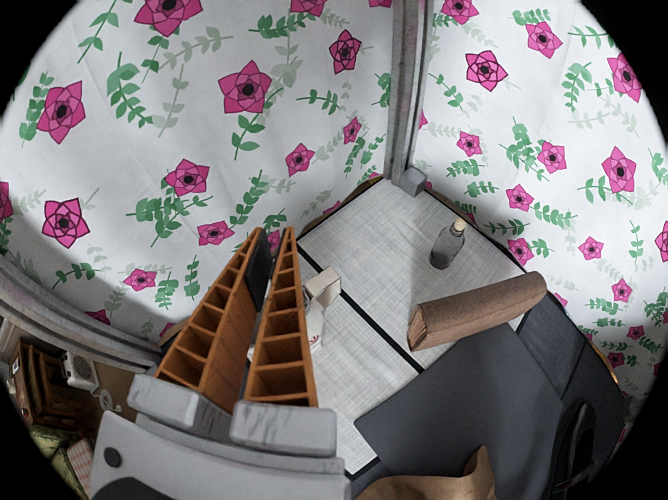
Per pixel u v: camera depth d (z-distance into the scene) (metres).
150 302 0.286
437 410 0.268
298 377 0.070
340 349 0.329
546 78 0.159
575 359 0.256
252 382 0.059
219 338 0.071
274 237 0.397
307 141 0.309
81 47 0.064
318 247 0.415
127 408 0.816
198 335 0.077
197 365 0.071
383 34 0.245
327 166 0.361
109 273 0.211
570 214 0.233
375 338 0.333
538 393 0.246
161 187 0.214
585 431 0.144
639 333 0.141
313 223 1.317
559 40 0.106
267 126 0.248
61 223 0.134
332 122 0.308
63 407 0.710
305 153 0.322
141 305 0.278
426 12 0.199
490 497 0.167
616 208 0.153
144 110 0.147
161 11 0.092
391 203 0.452
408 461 0.234
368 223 0.433
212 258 0.335
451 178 0.411
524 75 0.184
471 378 0.283
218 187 0.256
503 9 0.133
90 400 0.797
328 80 0.254
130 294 0.252
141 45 0.102
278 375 0.066
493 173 0.324
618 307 0.185
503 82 0.216
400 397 0.285
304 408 0.051
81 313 0.185
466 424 0.249
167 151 0.190
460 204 0.428
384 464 0.238
